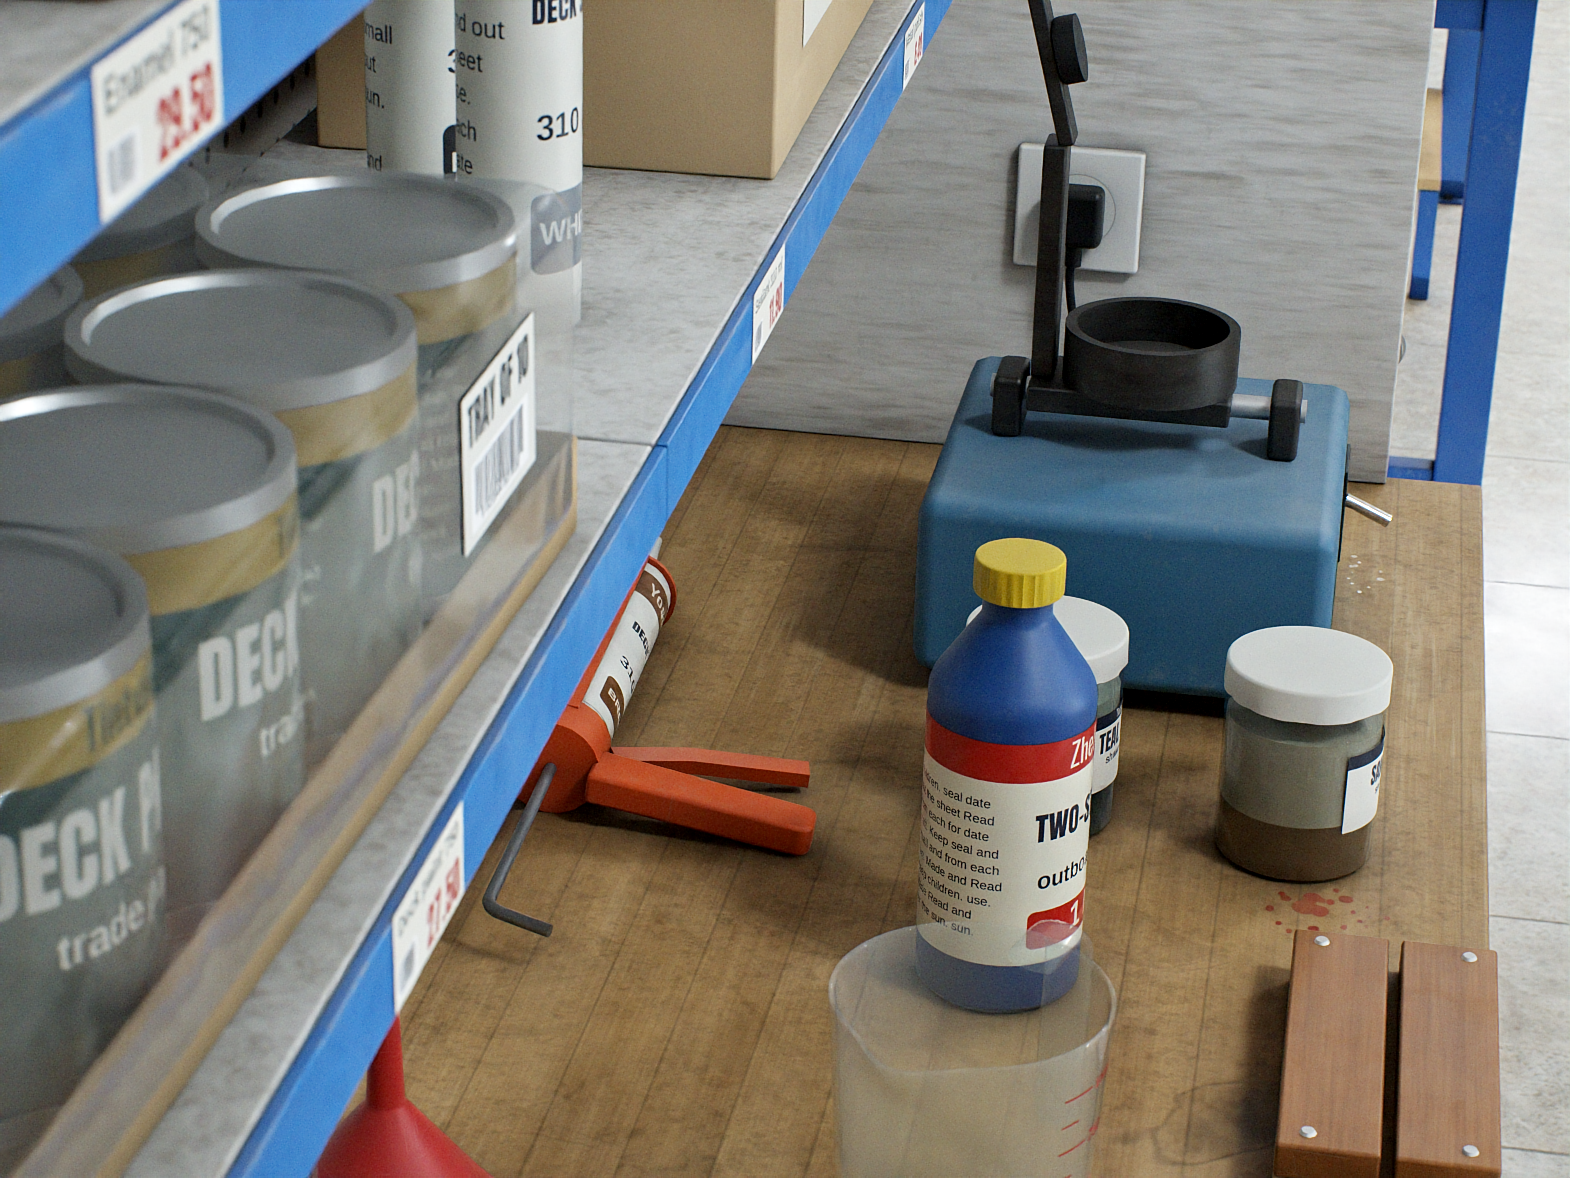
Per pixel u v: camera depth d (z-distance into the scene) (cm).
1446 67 586.3
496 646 107.7
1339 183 226.4
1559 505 469.7
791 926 176.8
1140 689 199.6
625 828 186.1
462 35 129.9
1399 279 228.3
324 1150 148.8
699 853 183.7
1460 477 430.4
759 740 196.2
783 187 152.3
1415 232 542.9
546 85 129.9
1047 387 203.7
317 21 77.7
